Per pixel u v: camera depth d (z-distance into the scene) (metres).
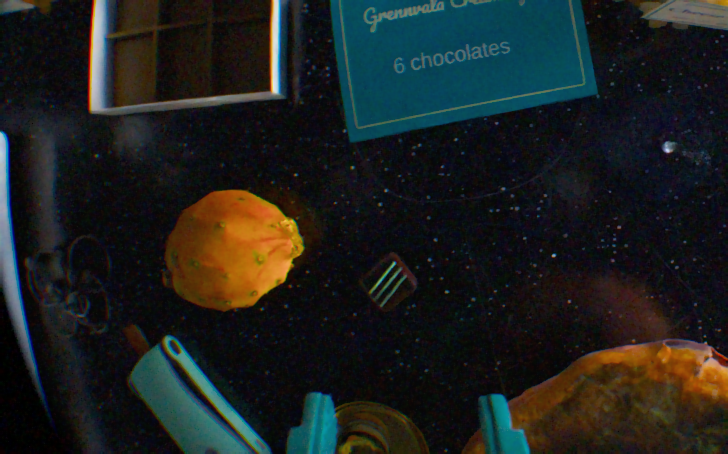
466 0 0.344
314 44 0.333
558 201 0.384
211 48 0.291
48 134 0.251
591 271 0.390
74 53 0.262
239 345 0.306
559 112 0.386
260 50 0.316
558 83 0.362
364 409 0.295
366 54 0.323
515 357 0.371
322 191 0.333
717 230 0.421
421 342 0.351
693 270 0.414
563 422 0.278
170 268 0.257
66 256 0.252
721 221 0.422
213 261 0.256
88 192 0.266
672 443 0.285
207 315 0.299
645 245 0.403
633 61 0.403
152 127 0.289
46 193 0.249
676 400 0.281
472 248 0.365
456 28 0.342
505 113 0.374
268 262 0.278
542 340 0.378
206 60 0.302
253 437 0.297
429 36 0.336
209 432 0.269
